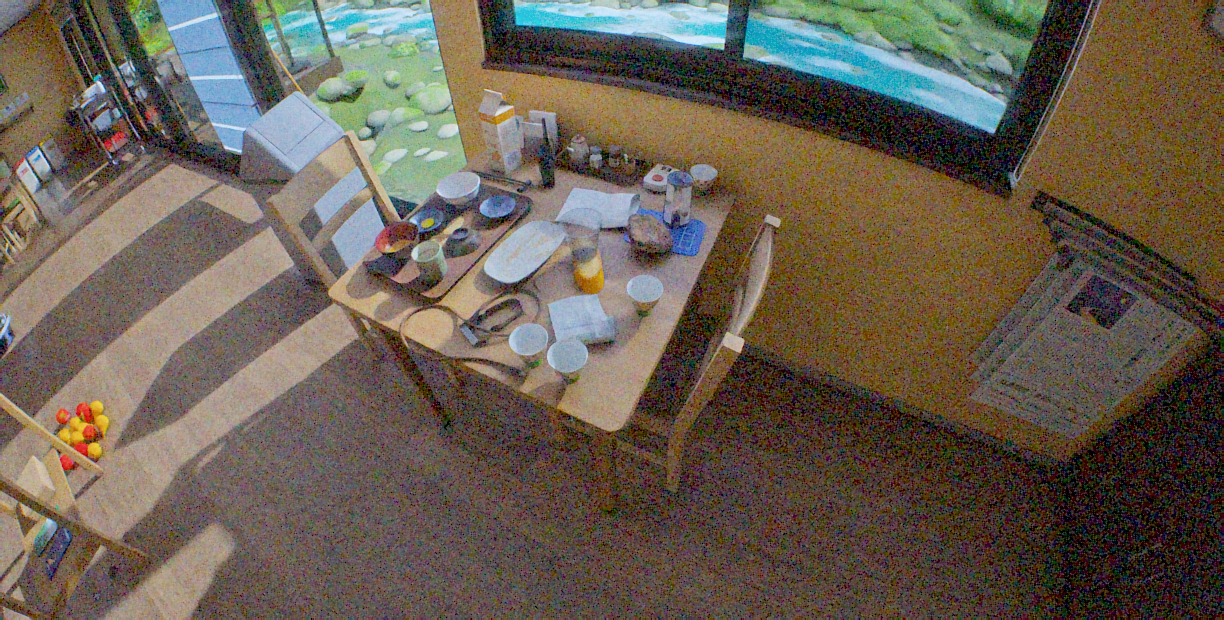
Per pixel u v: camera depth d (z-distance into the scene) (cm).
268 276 209.2
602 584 121.9
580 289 96.9
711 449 147.8
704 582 121.0
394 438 152.4
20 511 89.2
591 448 149.5
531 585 121.9
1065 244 66.1
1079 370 81.0
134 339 184.5
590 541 130.1
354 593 118.0
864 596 113.6
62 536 87.9
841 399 157.0
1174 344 60.0
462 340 89.1
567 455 148.1
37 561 79.6
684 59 108.5
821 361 155.4
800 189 113.7
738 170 118.7
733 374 166.0
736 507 134.8
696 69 109.1
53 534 87.7
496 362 84.8
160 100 283.5
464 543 129.7
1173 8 34.8
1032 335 83.7
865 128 95.3
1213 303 55.5
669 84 110.7
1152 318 61.3
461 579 122.6
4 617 76.0
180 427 152.3
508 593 120.3
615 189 119.5
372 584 120.2
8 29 241.5
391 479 142.6
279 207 114.8
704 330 123.3
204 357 176.2
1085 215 74.6
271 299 198.3
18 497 65.0
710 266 148.9
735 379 164.6
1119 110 56.2
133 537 119.3
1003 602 103.9
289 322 188.4
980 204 90.0
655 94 113.3
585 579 122.9
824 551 123.8
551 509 136.6
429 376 168.9
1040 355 85.5
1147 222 64.8
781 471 141.4
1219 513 46.0
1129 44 46.7
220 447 147.6
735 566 123.3
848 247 118.5
